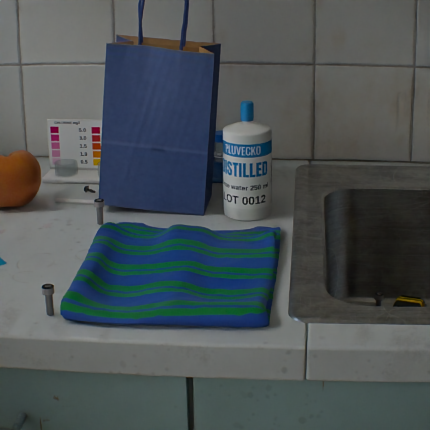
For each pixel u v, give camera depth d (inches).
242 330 37.50
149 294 39.41
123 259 43.14
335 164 56.72
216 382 38.86
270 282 40.98
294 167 56.76
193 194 49.09
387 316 38.04
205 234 45.03
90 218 49.25
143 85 47.89
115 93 48.18
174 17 55.61
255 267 42.30
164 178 49.05
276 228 46.89
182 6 55.34
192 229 45.31
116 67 47.82
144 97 48.04
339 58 55.60
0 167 49.20
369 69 55.67
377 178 54.42
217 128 57.76
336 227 53.48
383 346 36.03
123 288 40.45
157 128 48.30
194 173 48.73
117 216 49.47
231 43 55.87
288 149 57.82
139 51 47.52
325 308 38.99
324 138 57.38
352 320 37.87
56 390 39.72
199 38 55.93
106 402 39.69
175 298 38.47
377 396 38.46
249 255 43.41
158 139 48.46
